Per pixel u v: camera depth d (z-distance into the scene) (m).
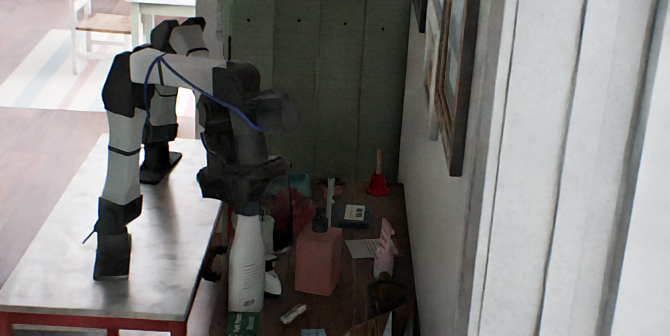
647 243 1.368
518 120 1.335
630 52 1.307
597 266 1.420
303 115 3.090
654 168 1.327
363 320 2.272
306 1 2.962
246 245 2.181
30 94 5.714
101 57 5.997
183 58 2.120
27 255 2.349
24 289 2.219
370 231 2.655
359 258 2.523
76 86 5.877
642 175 1.329
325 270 2.326
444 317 1.854
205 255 2.433
